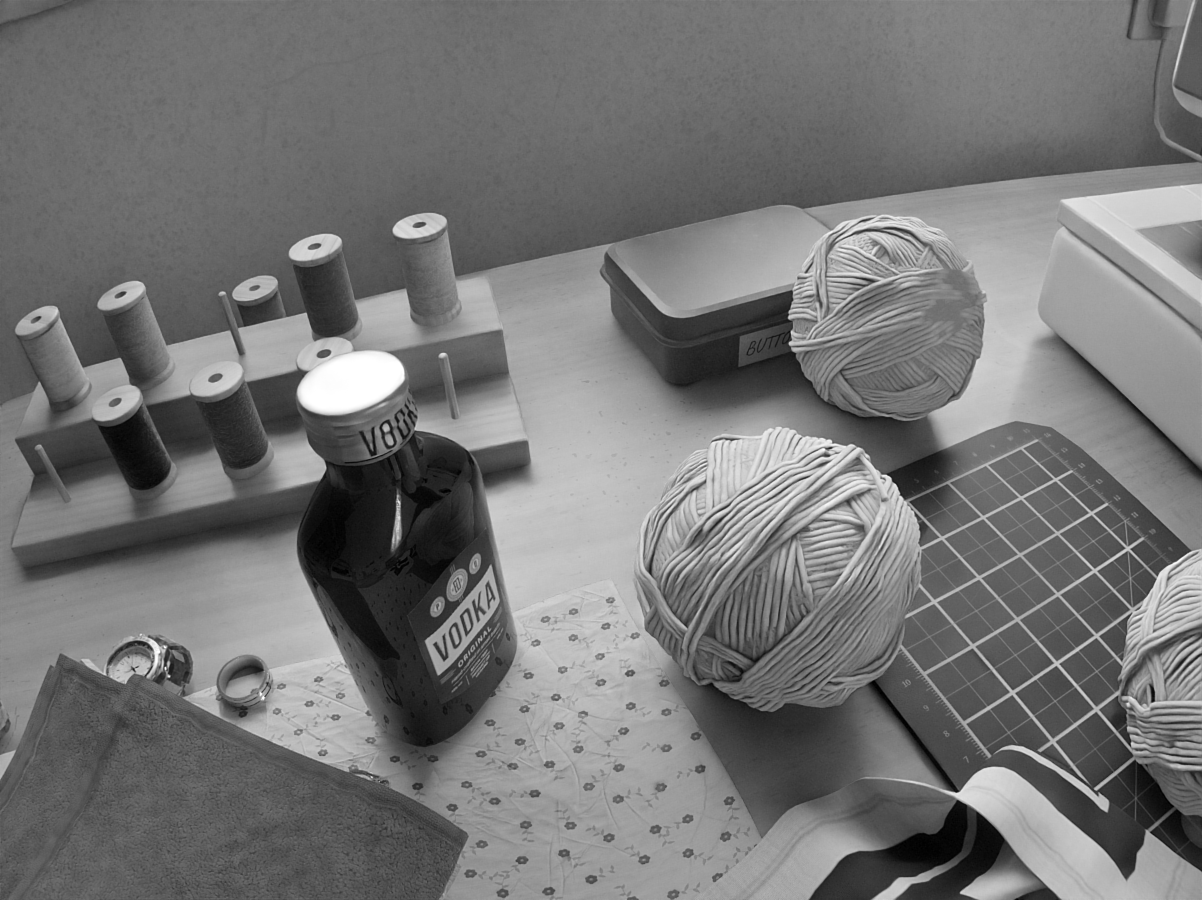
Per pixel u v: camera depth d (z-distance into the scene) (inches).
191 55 20.84
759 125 27.95
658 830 10.42
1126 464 14.71
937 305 13.74
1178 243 14.60
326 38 21.93
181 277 25.11
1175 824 9.23
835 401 15.28
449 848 9.81
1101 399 16.20
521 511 14.95
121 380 16.11
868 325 13.81
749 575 9.85
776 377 17.32
